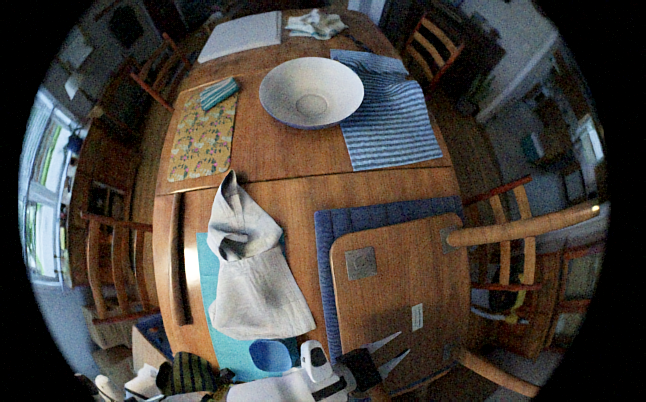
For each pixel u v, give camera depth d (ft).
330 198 1.513
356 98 1.530
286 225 1.457
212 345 1.168
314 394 0.498
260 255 1.300
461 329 1.038
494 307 1.635
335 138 1.655
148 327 1.545
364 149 1.617
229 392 0.456
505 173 4.368
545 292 1.273
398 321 1.102
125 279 2.935
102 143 2.441
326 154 1.614
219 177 1.556
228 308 1.135
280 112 1.571
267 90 1.538
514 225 0.583
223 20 3.664
